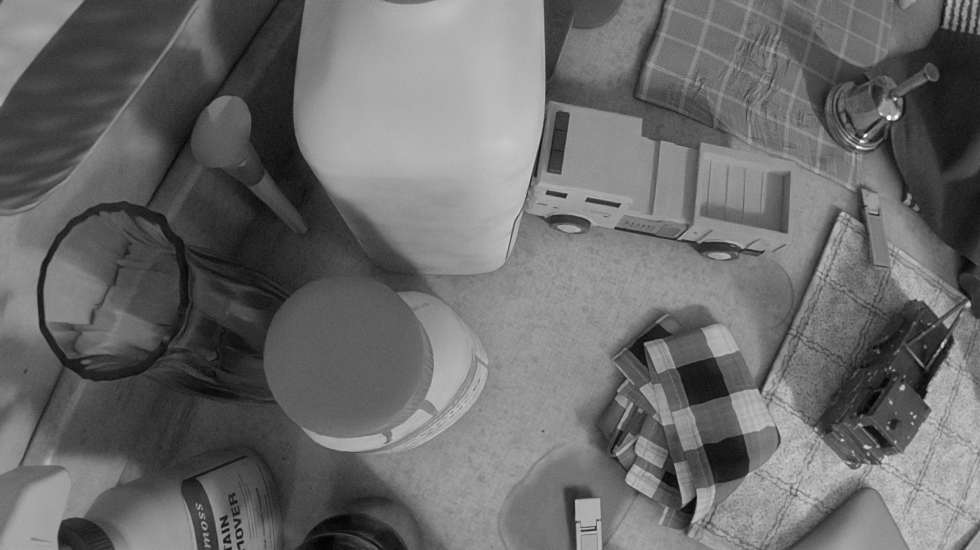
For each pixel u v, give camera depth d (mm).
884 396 353
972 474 398
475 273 422
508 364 421
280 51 361
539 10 253
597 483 405
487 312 427
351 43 226
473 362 274
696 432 391
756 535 393
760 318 427
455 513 402
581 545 393
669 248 436
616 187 373
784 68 462
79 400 319
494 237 339
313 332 178
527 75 241
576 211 406
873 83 409
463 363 244
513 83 236
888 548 377
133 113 292
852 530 379
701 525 395
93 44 75
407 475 407
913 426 348
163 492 270
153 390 401
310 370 176
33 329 285
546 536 399
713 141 451
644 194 398
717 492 372
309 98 238
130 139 299
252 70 352
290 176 445
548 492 404
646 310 428
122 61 82
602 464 408
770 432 387
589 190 373
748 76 461
